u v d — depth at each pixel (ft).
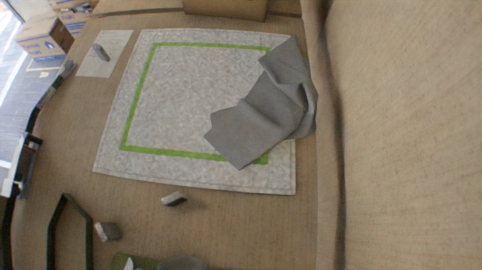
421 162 0.724
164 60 1.697
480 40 0.437
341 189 1.463
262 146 1.418
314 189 1.346
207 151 1.419
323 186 1.821
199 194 1.326
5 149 4.668
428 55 0.688
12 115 5.101
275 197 1.326
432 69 0.672
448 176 0.575
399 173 0.861
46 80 5.581
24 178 1.277
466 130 0.513
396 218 0.829
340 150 1.553
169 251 1.188
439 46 0.622
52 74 5.665
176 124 1.486
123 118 1.498
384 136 1.011
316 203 1.312
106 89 1.607
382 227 0.921
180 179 1.347
